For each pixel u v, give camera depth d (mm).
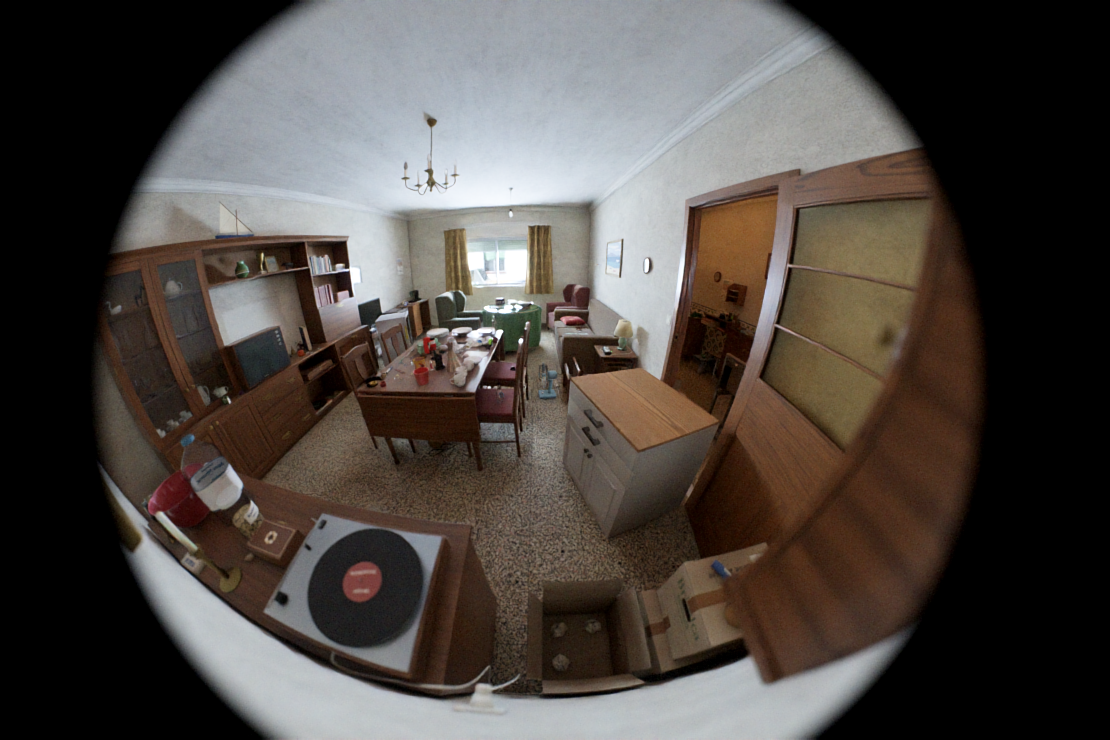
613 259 3500
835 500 107
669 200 1754
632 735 84
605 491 1382
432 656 334
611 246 3545
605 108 1208
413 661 281
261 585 341
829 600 83
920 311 52
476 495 1720
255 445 1446
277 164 1130
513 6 410
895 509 60
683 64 637
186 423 859
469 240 5131
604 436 1341
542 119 1419
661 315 2170
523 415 2606
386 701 146
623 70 790
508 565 1253
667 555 1254
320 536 475
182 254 705
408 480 1791
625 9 389
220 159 663
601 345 3158
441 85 906
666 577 1127
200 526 384
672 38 489
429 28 467
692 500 1471
